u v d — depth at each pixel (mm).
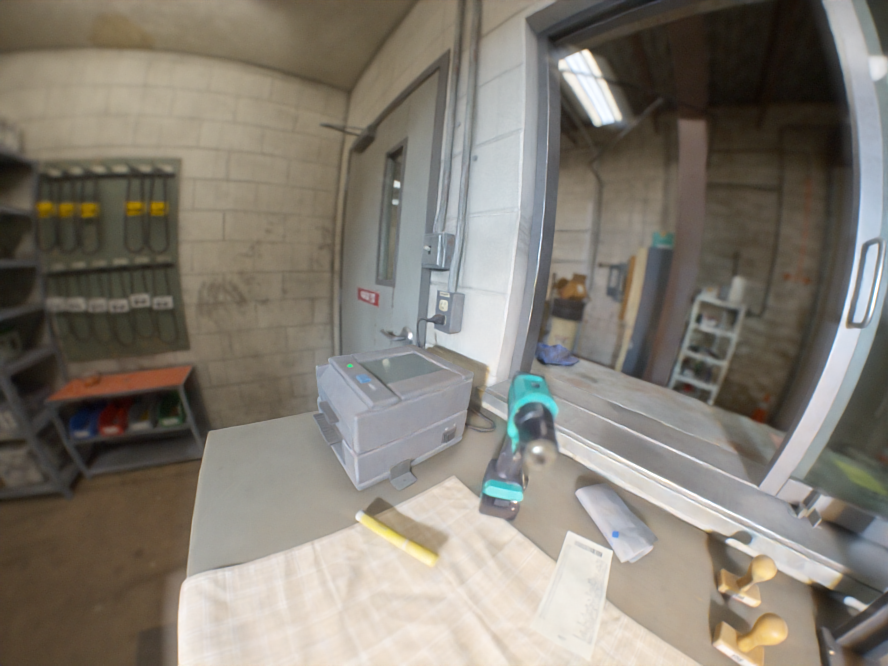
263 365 1547
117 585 335
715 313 2242
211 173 1003
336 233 1583
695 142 1257
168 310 1055
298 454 377
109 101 466
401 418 331
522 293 559
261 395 1581
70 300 610
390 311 994
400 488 338
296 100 1120
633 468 296
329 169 1434
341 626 142
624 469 307
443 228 654
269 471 325
